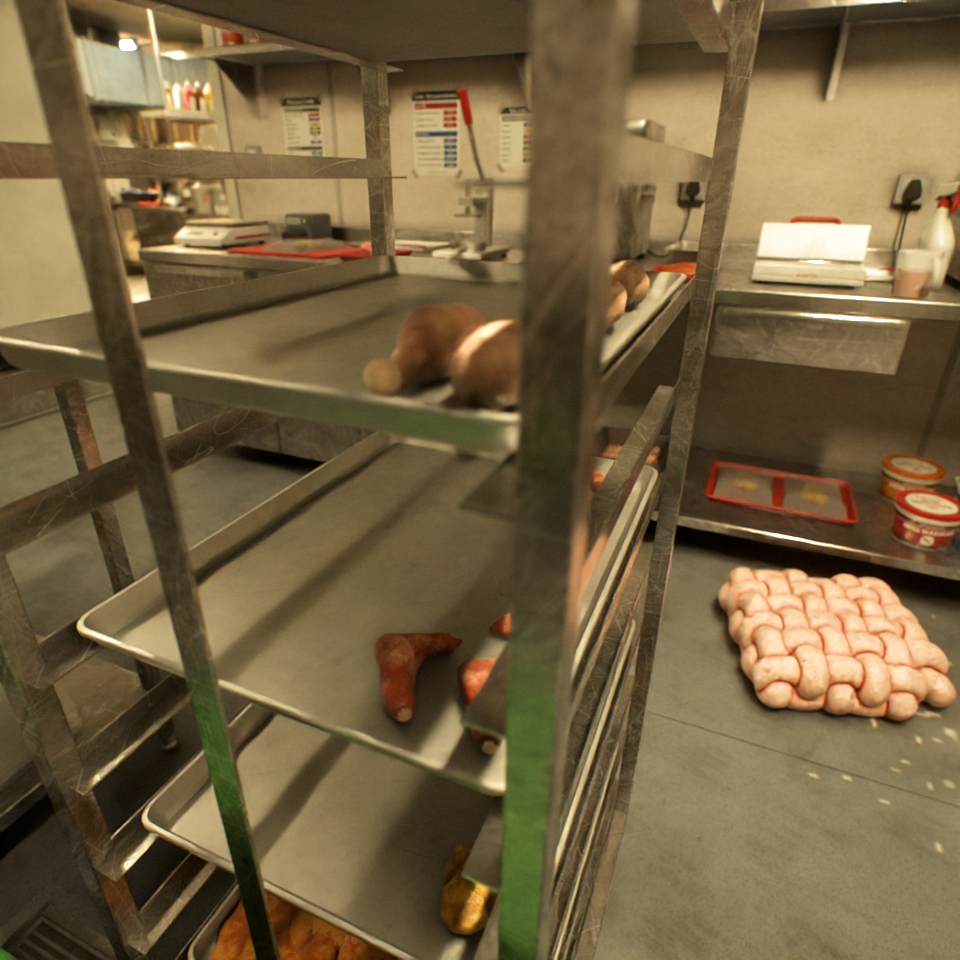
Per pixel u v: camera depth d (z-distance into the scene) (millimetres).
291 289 690
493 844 381
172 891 708
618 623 759
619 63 178
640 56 2166
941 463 2291
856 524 2009
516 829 322
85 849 590
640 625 914
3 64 2914
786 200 2163
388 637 507
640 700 1008
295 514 746
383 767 714
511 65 2337
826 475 2339
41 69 257
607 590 573
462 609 585
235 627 559
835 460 2431
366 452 895
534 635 266
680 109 2181
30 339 451
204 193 5442
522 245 2546
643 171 347
